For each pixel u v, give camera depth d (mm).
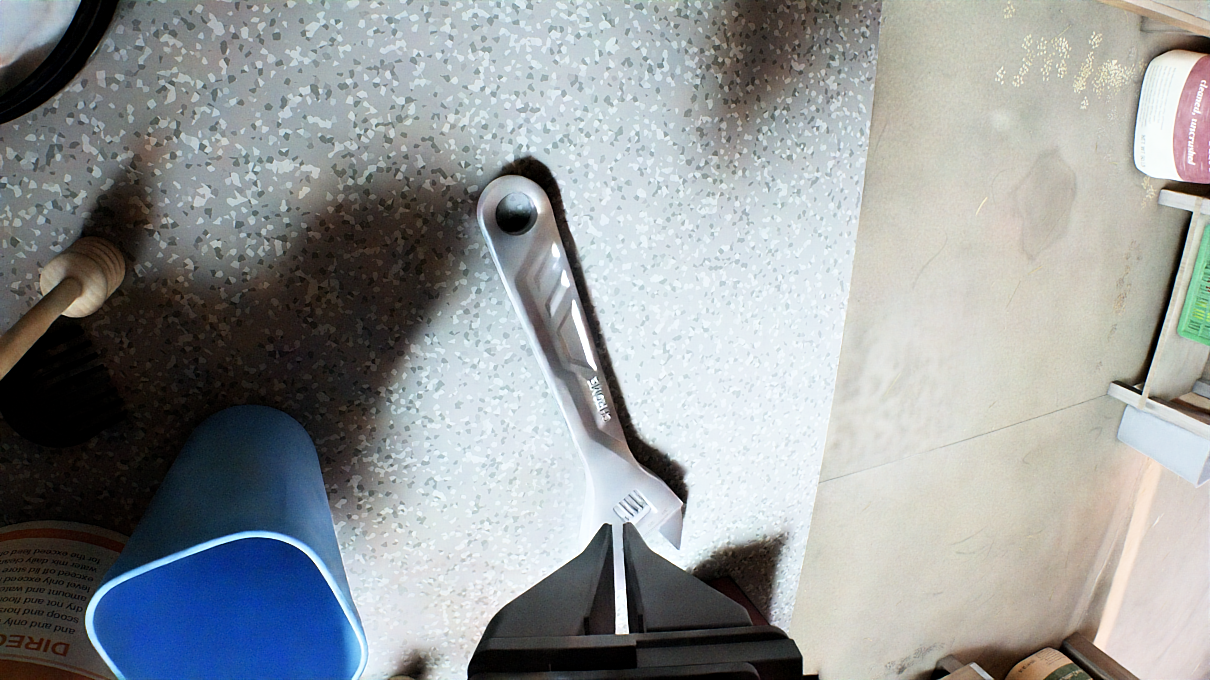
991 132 1580
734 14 260
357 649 181
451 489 285
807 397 348
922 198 1558
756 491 357
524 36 233
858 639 2126
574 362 278
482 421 280
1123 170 1866
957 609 2343
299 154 218
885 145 1460
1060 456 2269
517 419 286
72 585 197
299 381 245
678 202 280
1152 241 2069
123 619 161
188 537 153
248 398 239
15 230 190
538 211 249
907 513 1975
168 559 147
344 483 265
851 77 292
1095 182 1823
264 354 236
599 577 156
